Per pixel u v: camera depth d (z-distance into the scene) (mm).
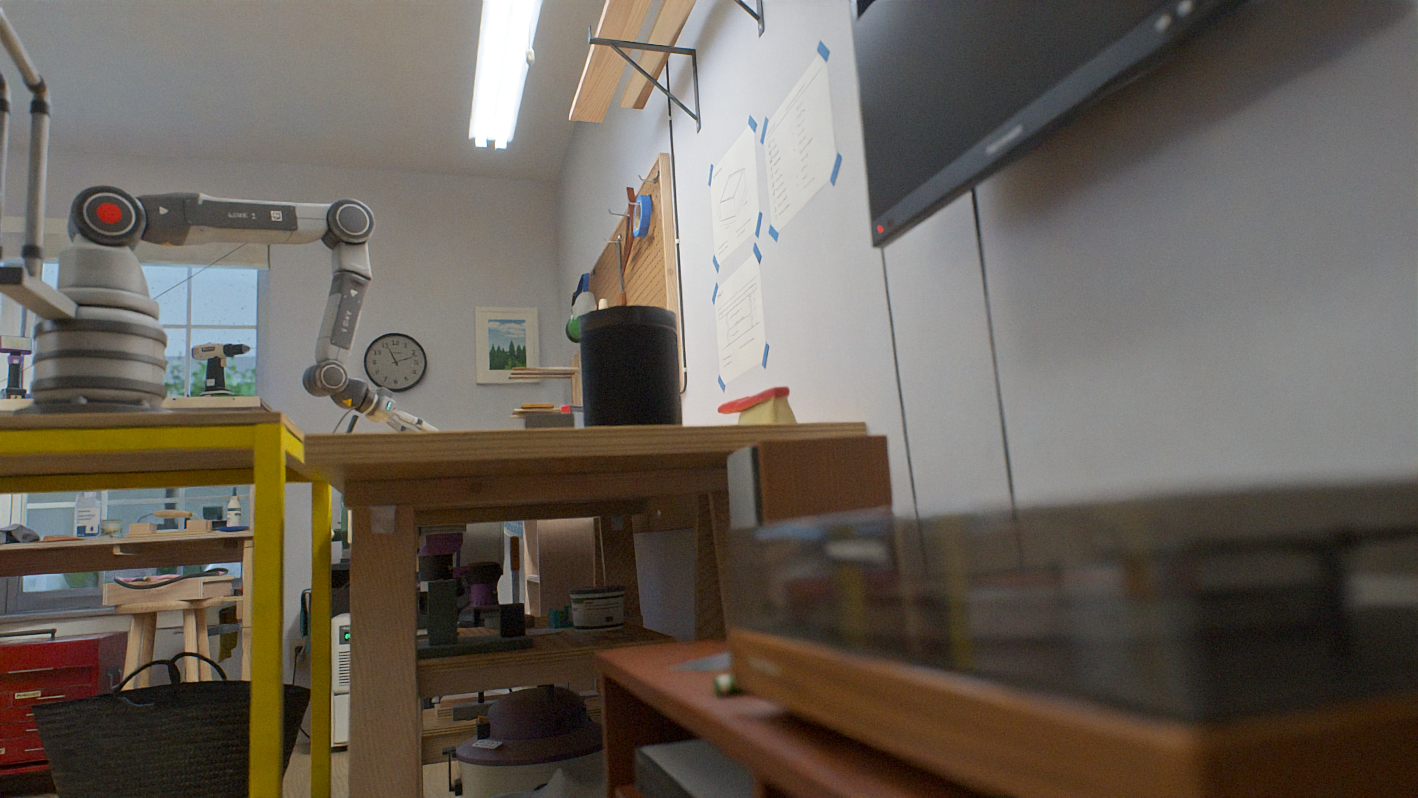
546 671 1502
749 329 1770
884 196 1081
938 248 1124
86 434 1066
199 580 2764
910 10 1018
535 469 1320
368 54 3093
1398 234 596
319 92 3322
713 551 1566
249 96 3319
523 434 1150
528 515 2364
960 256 1079
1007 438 997
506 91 2317
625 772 1045
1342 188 631
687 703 696
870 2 1105
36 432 1051
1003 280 1000
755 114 1727
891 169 1064
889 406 1248
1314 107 650
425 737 2114
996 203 1010
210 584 2825
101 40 2914
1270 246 685
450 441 1121
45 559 3336
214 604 2845
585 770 1815
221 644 3244
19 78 3103
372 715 1216
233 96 3312
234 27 2890
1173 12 665
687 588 2221
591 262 3401
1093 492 870
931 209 990
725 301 1909
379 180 4010
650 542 2578
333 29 2935
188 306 3791
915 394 1182
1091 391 871
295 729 2165
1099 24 736
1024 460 969
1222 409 729
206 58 3055
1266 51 686
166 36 2915
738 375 1839
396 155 3883
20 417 1048
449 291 4025
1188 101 756
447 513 2303
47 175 3608
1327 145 641
